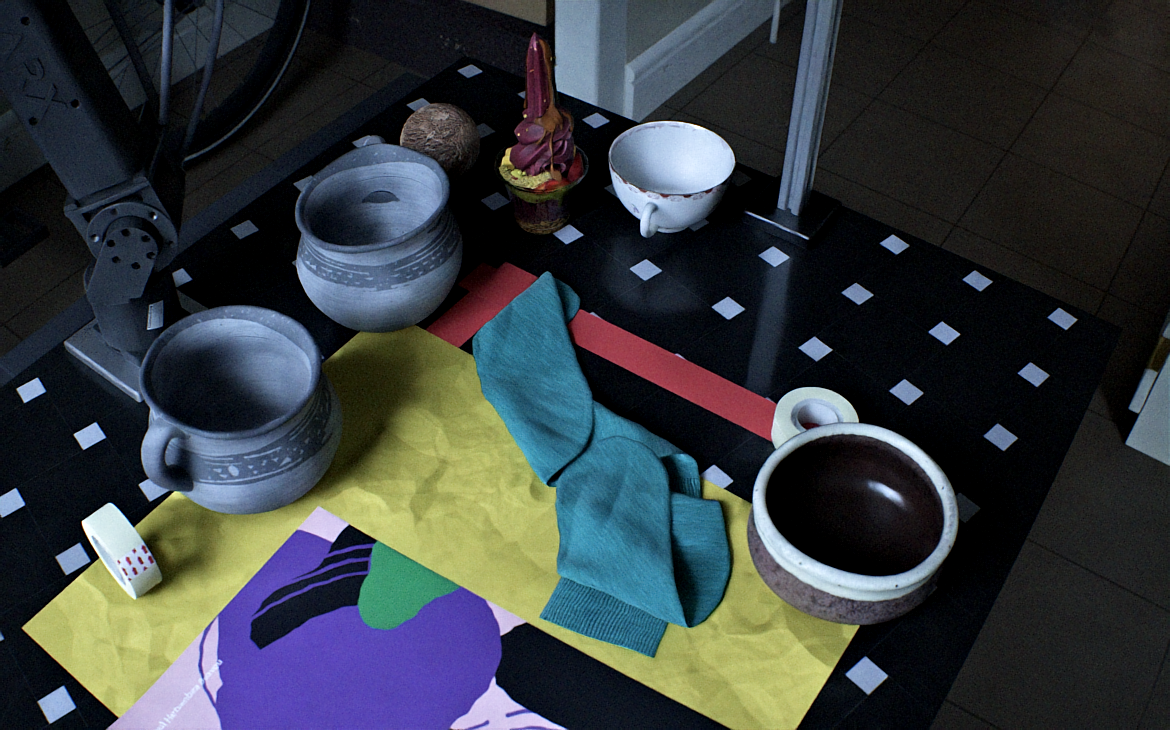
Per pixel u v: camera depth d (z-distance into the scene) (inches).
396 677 24.59
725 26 94.70
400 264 30.12
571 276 34.00
